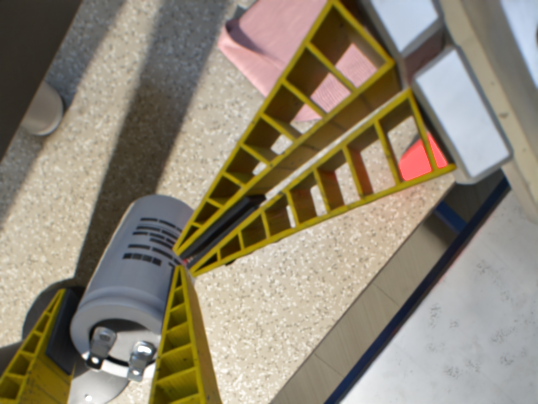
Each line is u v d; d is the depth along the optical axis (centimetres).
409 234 32.8
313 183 11.3
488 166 7.8
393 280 123.8
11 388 12.4
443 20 7.0
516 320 34.7
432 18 6.8
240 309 34.8
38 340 13.4
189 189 31.2
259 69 27.6
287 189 10.1
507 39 6.2
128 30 26.8
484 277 33.3
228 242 11.7
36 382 12.3
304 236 32.7
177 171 30.6
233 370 36.7
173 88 28.3
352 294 34.5
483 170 7.9
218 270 33.6
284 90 9.1
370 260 33.5
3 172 30.0
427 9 6.7
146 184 30.9
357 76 27.9
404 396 37.1
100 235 32.2
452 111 7.5
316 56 8.1
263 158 9.9
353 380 37.9
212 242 12.0
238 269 33.6
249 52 27.2
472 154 7.8
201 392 10.5
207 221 11.5
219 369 36.6
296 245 33.0
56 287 33.6
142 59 27.5
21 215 31.3
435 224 117.8
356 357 132.4
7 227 31.6
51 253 32.6
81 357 31.8
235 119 29.3
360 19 8.9
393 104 8.1
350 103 8.5
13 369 12.5
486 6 6.2
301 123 29.5
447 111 7.5
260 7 25.7
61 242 32.3
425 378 36.5
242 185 10.5
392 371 36.2
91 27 26.6
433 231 118.5
